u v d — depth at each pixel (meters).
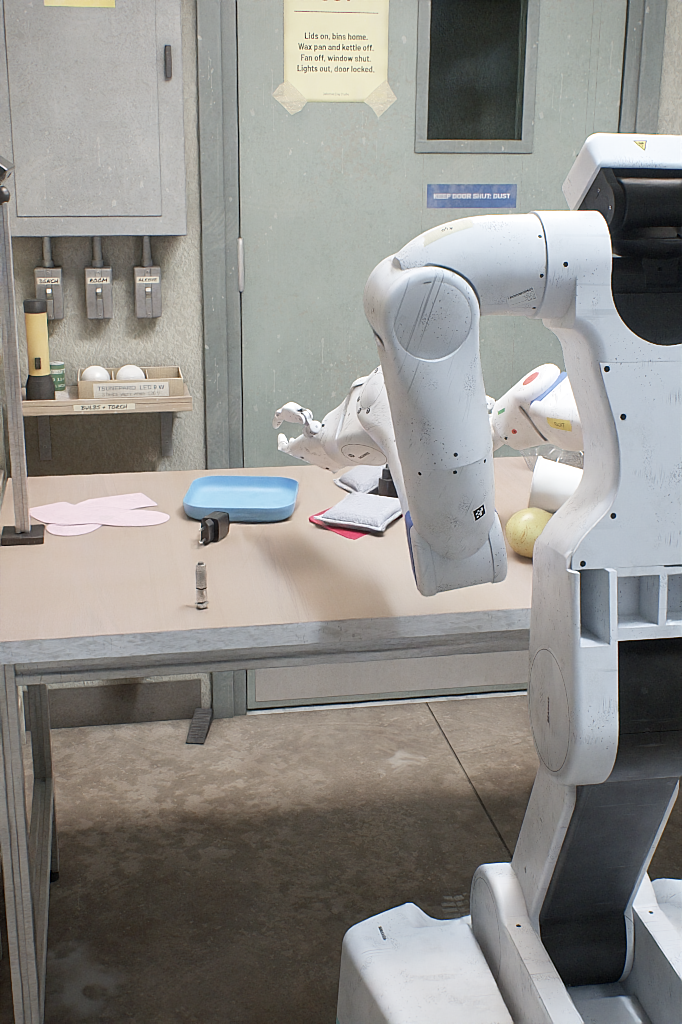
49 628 1.541
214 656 1.570
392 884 2.367
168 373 2.722
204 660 1.577
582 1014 1.523
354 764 2.802
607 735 1.251
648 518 1.249
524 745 2.893
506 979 1.514
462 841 2.509
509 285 1.192
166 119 2.498
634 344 1.216
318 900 2.317
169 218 2.555
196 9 2.535
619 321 1.209
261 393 2.808
